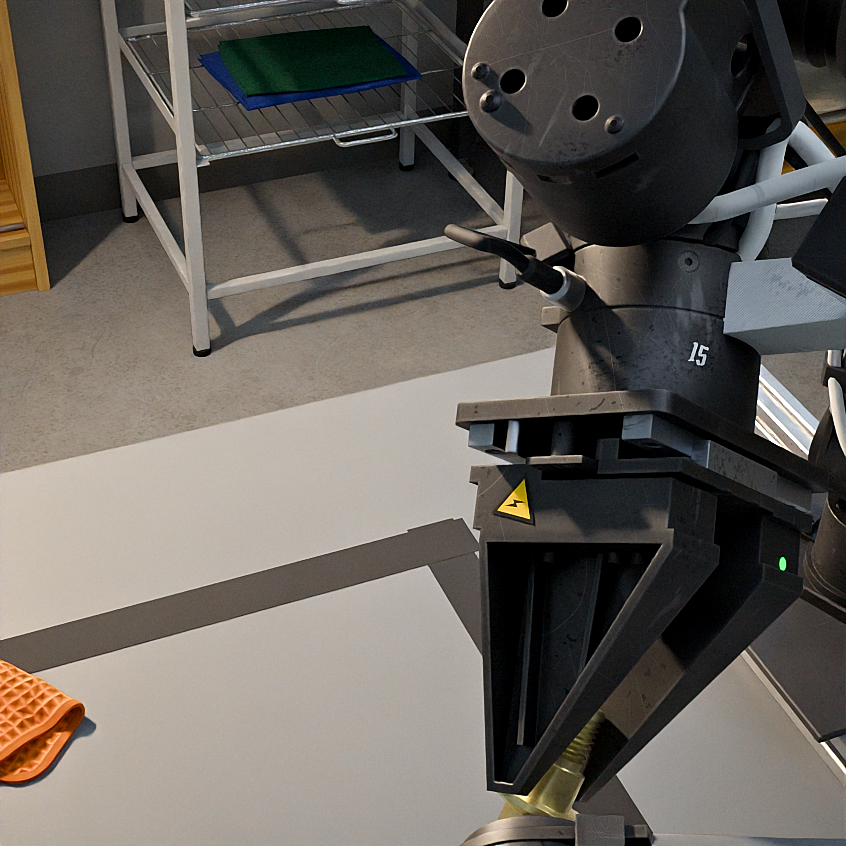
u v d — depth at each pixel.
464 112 2.475
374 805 0.828
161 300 2.678
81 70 2.729
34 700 0.867
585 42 0.374
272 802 0.827
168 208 2.934
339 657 0.914
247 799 0.829
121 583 0.959
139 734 0.863
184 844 0.804
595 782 0.445
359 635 0.929
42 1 2.624
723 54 0.394
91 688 0.889
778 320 0.414
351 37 2.645
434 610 0.948
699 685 0.443
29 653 0.909
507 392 1.132
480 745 0.863
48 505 1.017
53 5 2.636
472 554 0.990
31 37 2.654
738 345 0.429
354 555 0.986
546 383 1.143
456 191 3.019
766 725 0.881
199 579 0.964
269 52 2.585
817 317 0.405
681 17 0.365
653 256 0.428
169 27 2.174
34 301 2.664
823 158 0.425
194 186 2.343
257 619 0.938
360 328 2.625
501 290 2.735
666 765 0.855
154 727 0.867
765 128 0.432
